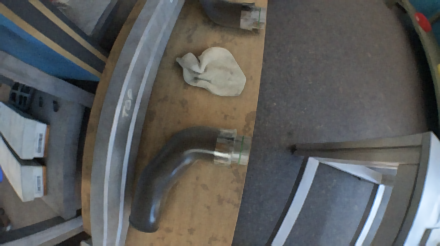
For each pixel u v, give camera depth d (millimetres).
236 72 364
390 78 593
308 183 396
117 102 257
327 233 490
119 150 273
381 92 580
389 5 673
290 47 608
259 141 552
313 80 585
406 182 105
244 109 365
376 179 388
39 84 228
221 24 373
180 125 360
